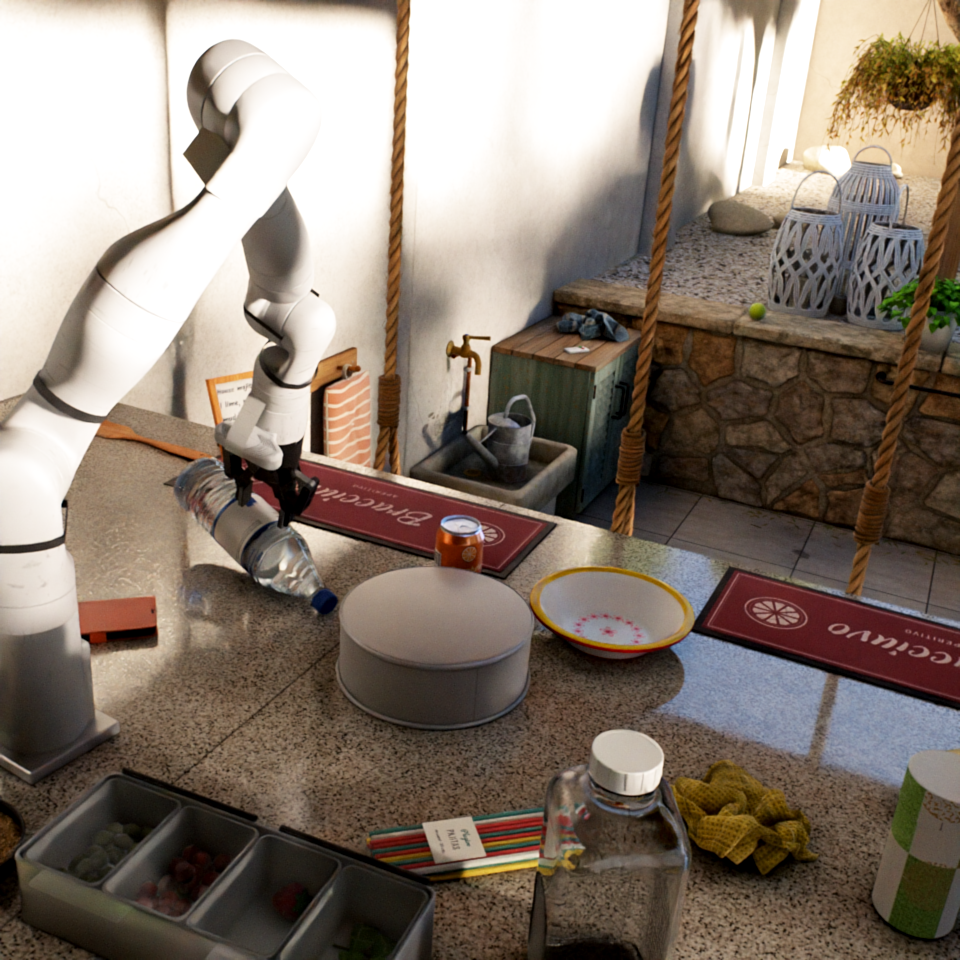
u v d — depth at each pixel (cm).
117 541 158.1
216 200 92.8
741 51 621.6
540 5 355.6
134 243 94.7
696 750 122.1
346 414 285.5
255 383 127.7
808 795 116.2
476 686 121.4
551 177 398.9
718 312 412.7
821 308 425.9
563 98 392.1
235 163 91.4
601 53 416.8
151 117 206.1
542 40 363.5
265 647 135.0
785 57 695.8
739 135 665.9
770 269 428.7
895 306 410.8
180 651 132.7
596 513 406.9
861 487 403.8
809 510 414.6
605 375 381.5
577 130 412.2
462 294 351.5
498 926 96.1
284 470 137.5
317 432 288.3
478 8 316.6
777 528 406.8
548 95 378.8
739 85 636.0
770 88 704.7
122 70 196.7
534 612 138.9
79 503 168.8
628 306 416.1
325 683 128.8
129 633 134.1
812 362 394.9
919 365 377.5
